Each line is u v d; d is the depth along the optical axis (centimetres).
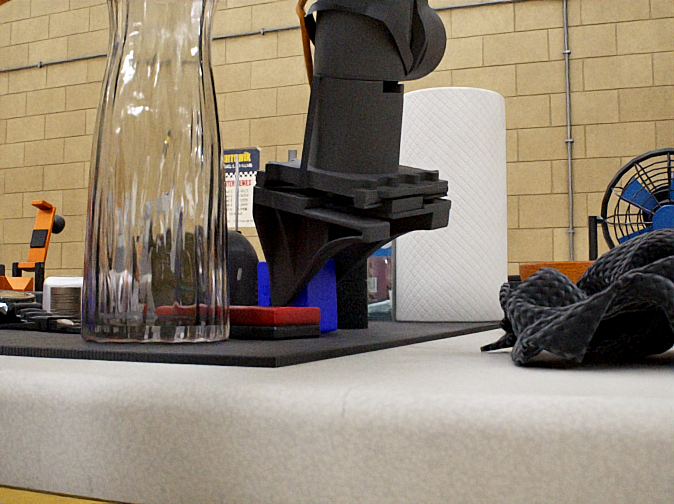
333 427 25.5
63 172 708.0
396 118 51.0
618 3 541.7
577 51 550.8
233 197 643.5
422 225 52.8
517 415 23.5
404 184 51.3
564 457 22.9
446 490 24.1
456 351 44.0
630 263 41.1
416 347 47.7
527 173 560.1
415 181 51.5
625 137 536.7
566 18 552.6
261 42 641.2
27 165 724.1
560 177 551.6
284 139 629.6
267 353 36.0
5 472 30.5
